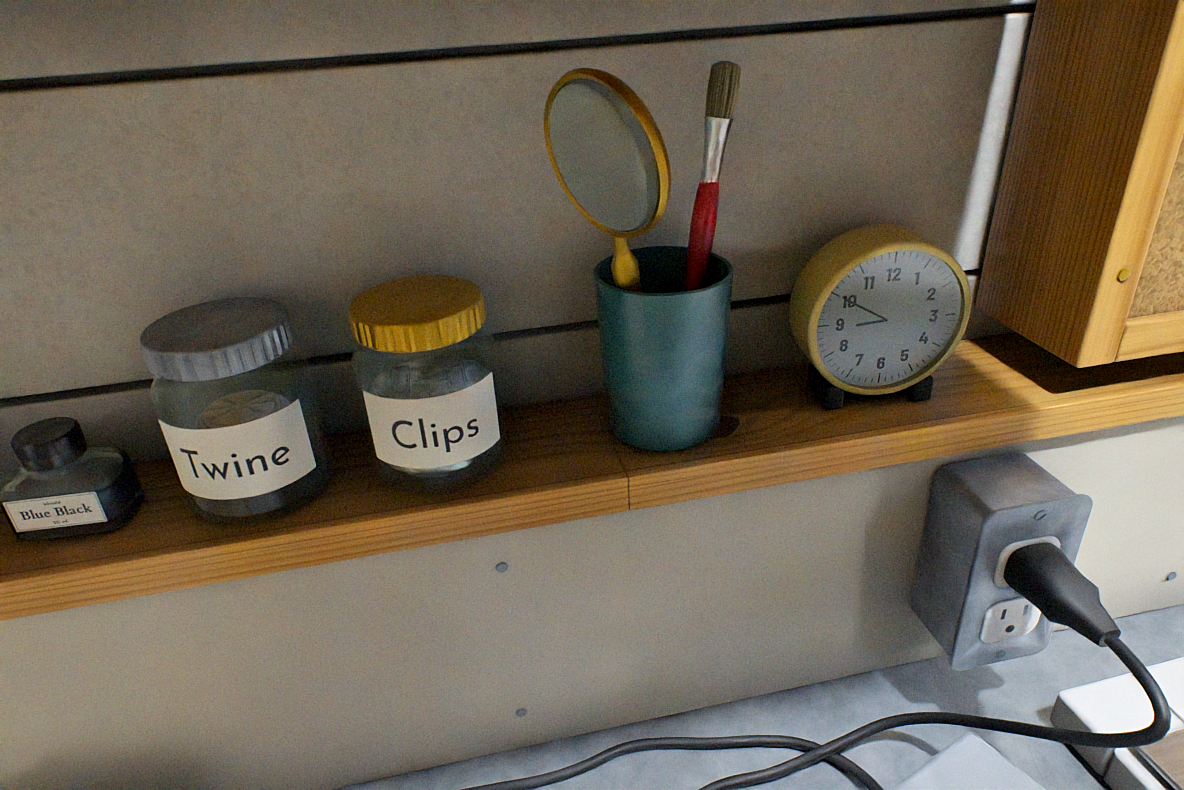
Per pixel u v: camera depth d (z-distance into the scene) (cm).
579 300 42.3
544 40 36.0
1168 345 41.0
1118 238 37.1
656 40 37.9
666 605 42.9
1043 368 44.8
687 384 37.2
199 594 36.2
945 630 43.3
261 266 37.9
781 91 39.3
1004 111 42.4
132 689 37.9
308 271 38.5
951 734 45.2
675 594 42.6
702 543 41.3
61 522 35.1
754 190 41.5
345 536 35.7
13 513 34.6
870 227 40.0
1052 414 41.5
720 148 36.3
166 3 32.3
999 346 47.5
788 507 41.4
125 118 33.9
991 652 43.1
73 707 37.7
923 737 45.1
